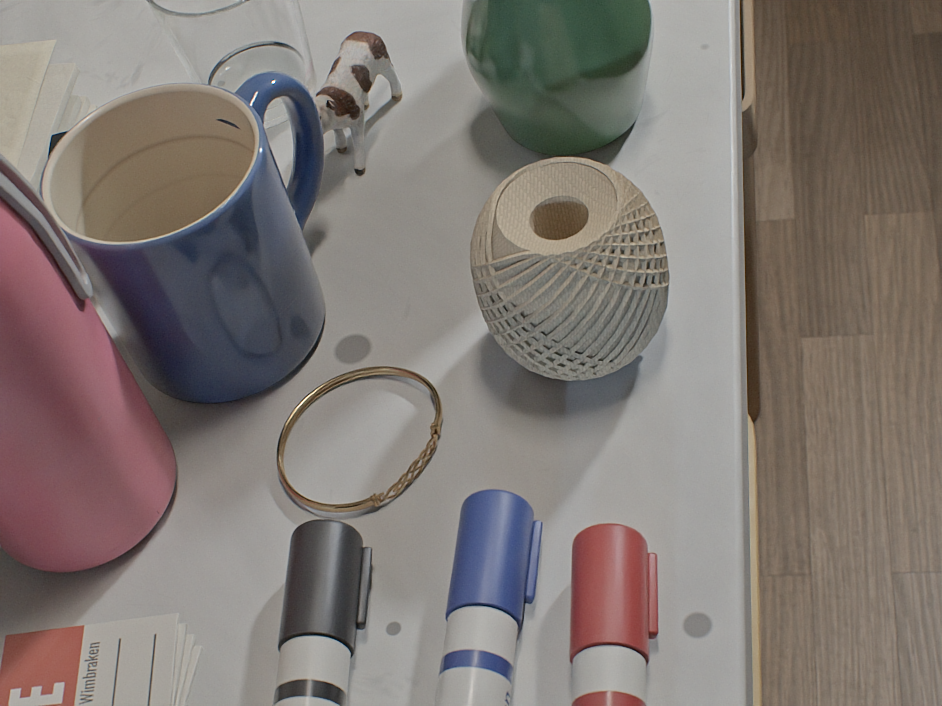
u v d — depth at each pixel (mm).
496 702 509
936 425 1438
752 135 1180
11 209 491
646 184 657
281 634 537
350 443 604
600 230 555
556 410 597
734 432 577
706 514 558
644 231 561
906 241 1570
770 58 1758
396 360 625
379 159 694
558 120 647
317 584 541
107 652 557
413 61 729
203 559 585
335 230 673
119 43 775
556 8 612
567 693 527
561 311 557
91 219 612
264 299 593
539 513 571
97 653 558
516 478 581
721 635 529
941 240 1563
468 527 545
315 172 647
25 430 523
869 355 1497
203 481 606
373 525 580
